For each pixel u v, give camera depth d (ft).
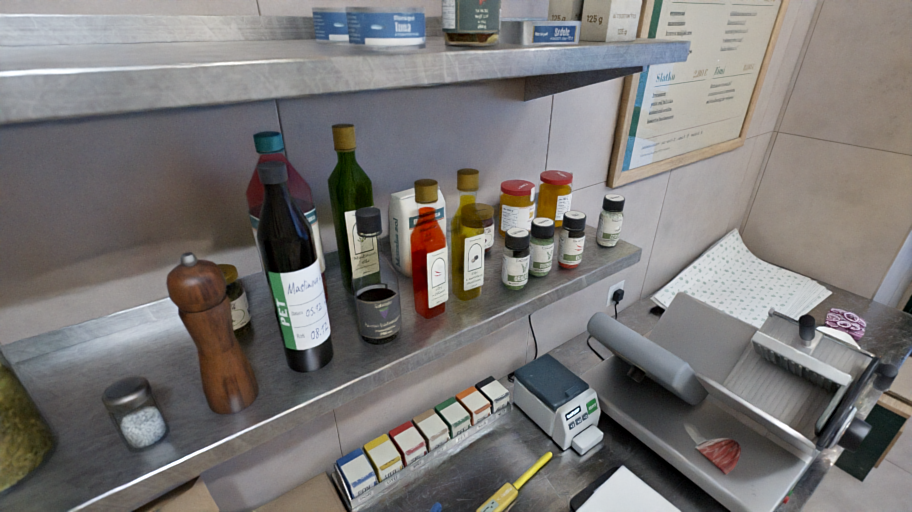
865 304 5.481
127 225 1.993
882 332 4.995
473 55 1.574
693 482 3.368
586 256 2.826
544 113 3.278
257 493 3.072
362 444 3.521
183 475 1.546
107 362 1.937
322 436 3.227
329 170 2.458
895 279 6.309
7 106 0.941
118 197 1.933
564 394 3.627
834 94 5.337
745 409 3.090
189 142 2.009
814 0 5.162
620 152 3.902
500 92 2.957
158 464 1.503
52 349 1.993
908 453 6.861
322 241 2.605
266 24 1.990
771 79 5.315
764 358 3.600
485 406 3.695
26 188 1.744
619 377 3.998
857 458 6.388
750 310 5.270
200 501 2.119
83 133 1.780
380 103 2.482
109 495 1.415
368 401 3.368
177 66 1.087
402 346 2.047
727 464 3.207
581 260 2.779
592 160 3.845
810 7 5.171
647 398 3.781
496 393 3.822
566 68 1.870
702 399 3.739
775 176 6.087
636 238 4.878
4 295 1.833
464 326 2.182
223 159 2.120
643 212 4.744
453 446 3.631
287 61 1.227
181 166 2.028
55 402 1.737
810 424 3.266
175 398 1.760
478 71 1.613
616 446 3.644
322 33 1.767
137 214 2.000
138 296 2.135
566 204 3.107
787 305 5.376
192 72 1.109
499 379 4.302
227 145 2.106
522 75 1.744
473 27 1.665
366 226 1.784
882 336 4.932
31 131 1.688
